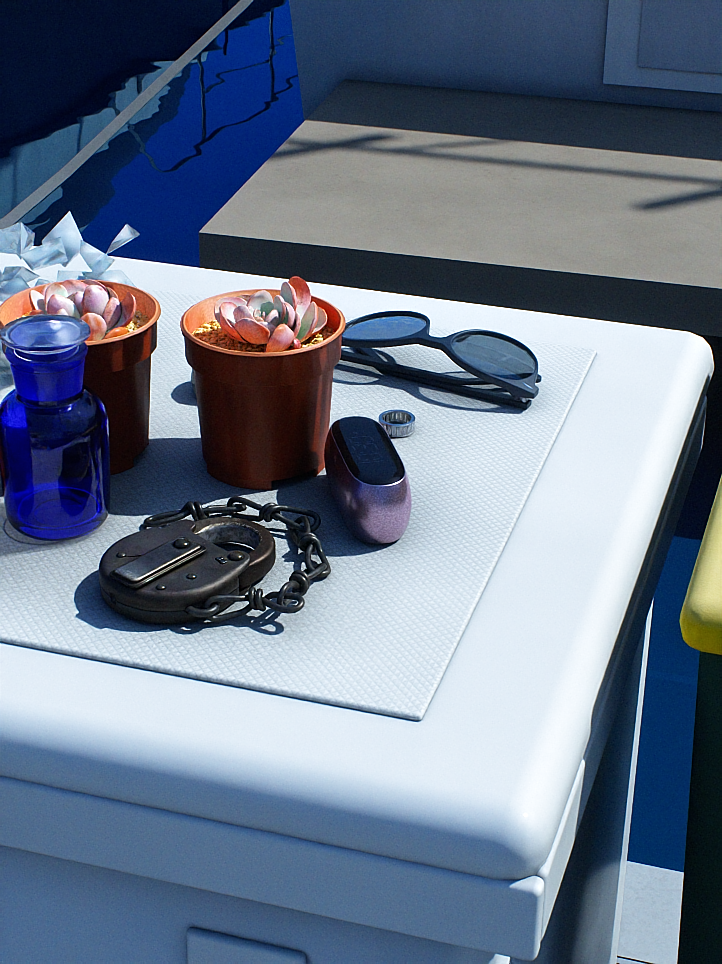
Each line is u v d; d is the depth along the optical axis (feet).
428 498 3.377
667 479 3.542
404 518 3.204
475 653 2.961
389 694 2.843
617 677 3.150
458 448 3.548
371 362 3.819
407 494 3.197
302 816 2.693
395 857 2.683
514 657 2.952
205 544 3.108
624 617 3.151
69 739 2.785
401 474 3.197
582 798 2.931
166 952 3.002
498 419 3.656
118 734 2.775
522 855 2.621
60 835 2.851
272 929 2.910
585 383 3.825
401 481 3.184
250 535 3.180
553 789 2.704
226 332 3.346
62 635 2.974
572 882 3.609
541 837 2.636
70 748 2.780
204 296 4.195
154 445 3.544
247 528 3.182
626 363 3.912
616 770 4.087
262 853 2.746
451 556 3.201
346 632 2.991
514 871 2.632
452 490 3.404
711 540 3.018
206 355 3.279
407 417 3.621
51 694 2.850
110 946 3.034
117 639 2.966
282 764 2.715
